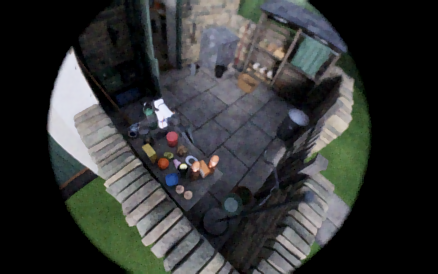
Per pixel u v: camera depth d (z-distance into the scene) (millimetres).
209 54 3369
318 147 2013
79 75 913
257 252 863
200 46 3420
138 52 2421
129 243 1392
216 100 2996
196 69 3555
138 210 787
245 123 2737
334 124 1671
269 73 3358
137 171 919
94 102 1143
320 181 1055
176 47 3010
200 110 2764
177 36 2802
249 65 3538
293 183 1266
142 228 736
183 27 2790
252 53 3438
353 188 2156
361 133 3111
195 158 1317
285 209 1052
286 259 728
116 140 1009
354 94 4329
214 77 3471
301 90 3264
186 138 882
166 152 1287
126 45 2215
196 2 2565
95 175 1818
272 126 2795
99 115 1115
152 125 1464
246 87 3206
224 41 3154
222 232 1582
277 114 3023
